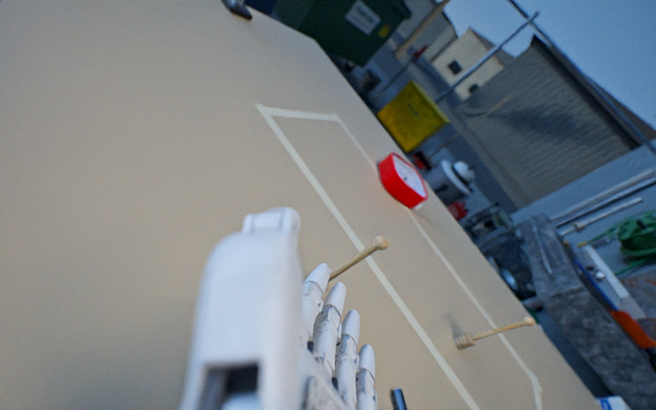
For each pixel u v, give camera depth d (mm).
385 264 413
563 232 1920
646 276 1854
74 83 247
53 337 152
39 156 196
